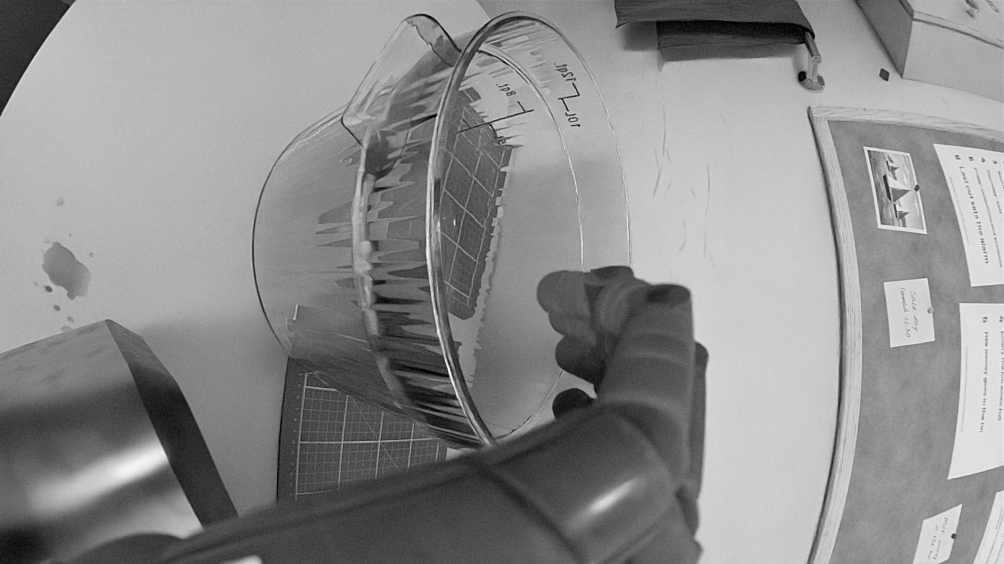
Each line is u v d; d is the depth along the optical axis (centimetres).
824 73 43.2
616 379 5.6
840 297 35.9
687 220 48.7
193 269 23.7
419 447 44.5
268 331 29.4
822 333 36.1
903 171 32.6
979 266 23.0
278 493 28.2
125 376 9.2
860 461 27.8
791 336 38.0
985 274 22.1
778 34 44.5
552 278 10.6
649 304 7.5
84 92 13.7
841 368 33.6
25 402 5.2
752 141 47.1
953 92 28.0
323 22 31.9
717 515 35.4
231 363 26.3
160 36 18.2
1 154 8.0
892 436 26.4
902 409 26.6
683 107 53.9
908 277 30.2
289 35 28.9
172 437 9.2
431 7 45.5
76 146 14.2
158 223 21.0
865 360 31.2
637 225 51.9
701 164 50.0
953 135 27.5
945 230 27.6
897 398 27.5
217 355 25.2
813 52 37.8
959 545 12.7
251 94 26.7
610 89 61.4
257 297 28.6
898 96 35.2
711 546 34.2
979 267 23.0
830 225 38.7
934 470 20.9
